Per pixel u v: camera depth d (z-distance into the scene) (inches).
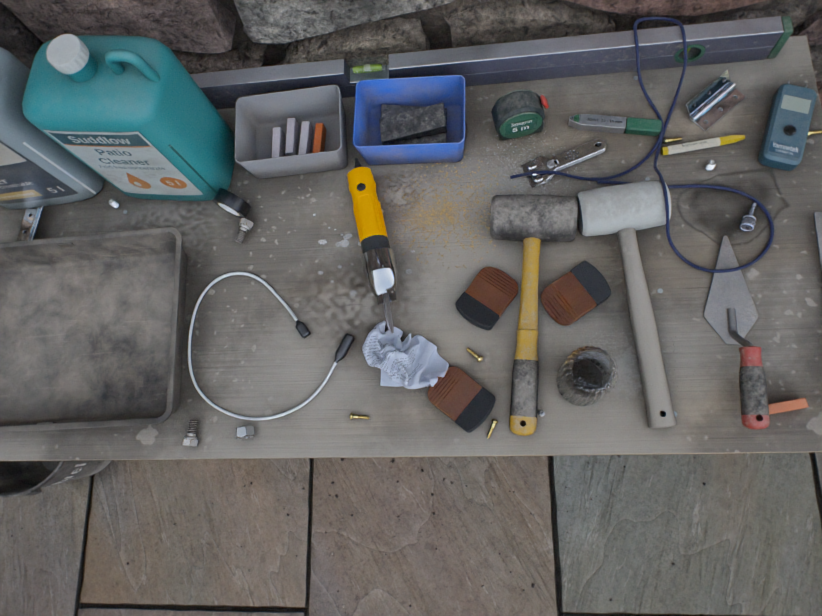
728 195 34.66
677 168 35.44
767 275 33.29
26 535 66.46
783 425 31.32
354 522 62.56
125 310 37.53
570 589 58.43
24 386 37.11
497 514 60.93
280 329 36.04
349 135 38.69
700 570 57.55
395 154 36.16
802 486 58.23
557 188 36.06
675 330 33.18
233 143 38.68
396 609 59.97
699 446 31.57
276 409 34.87
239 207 36.51
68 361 37.16
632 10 35.86
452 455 33.03
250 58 41.42
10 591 65.19
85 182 38.41
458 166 37.21
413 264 36.01
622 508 59.70
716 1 35.84
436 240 36.20
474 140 37.51
